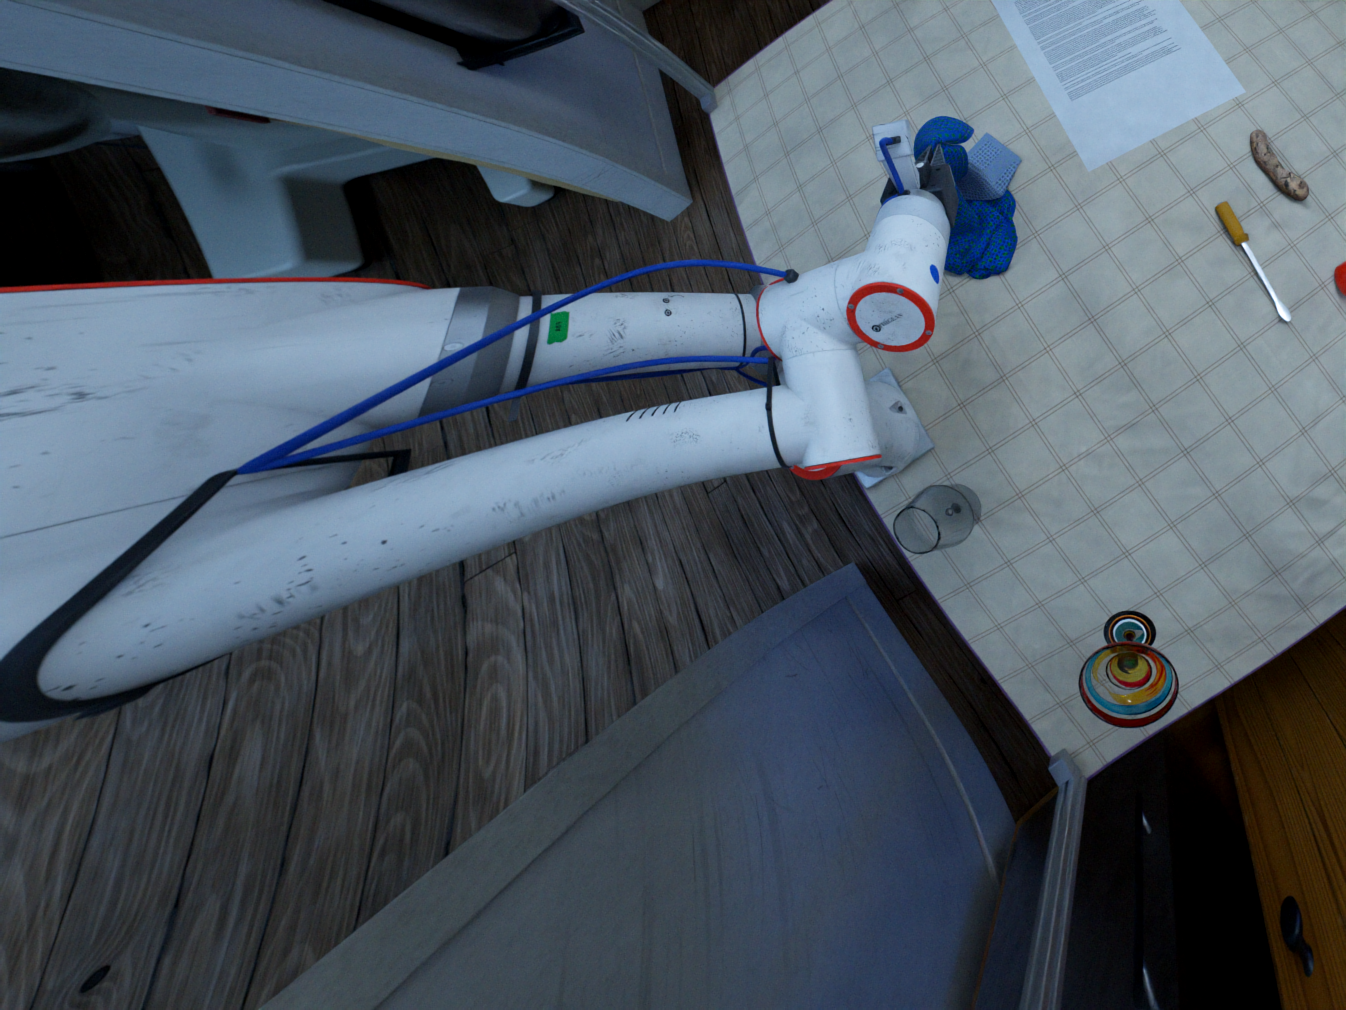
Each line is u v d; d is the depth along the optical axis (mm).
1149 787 944
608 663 1261
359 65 955
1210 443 841
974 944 985
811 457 441
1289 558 791
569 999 637
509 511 349
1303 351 883
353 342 368
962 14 1044
